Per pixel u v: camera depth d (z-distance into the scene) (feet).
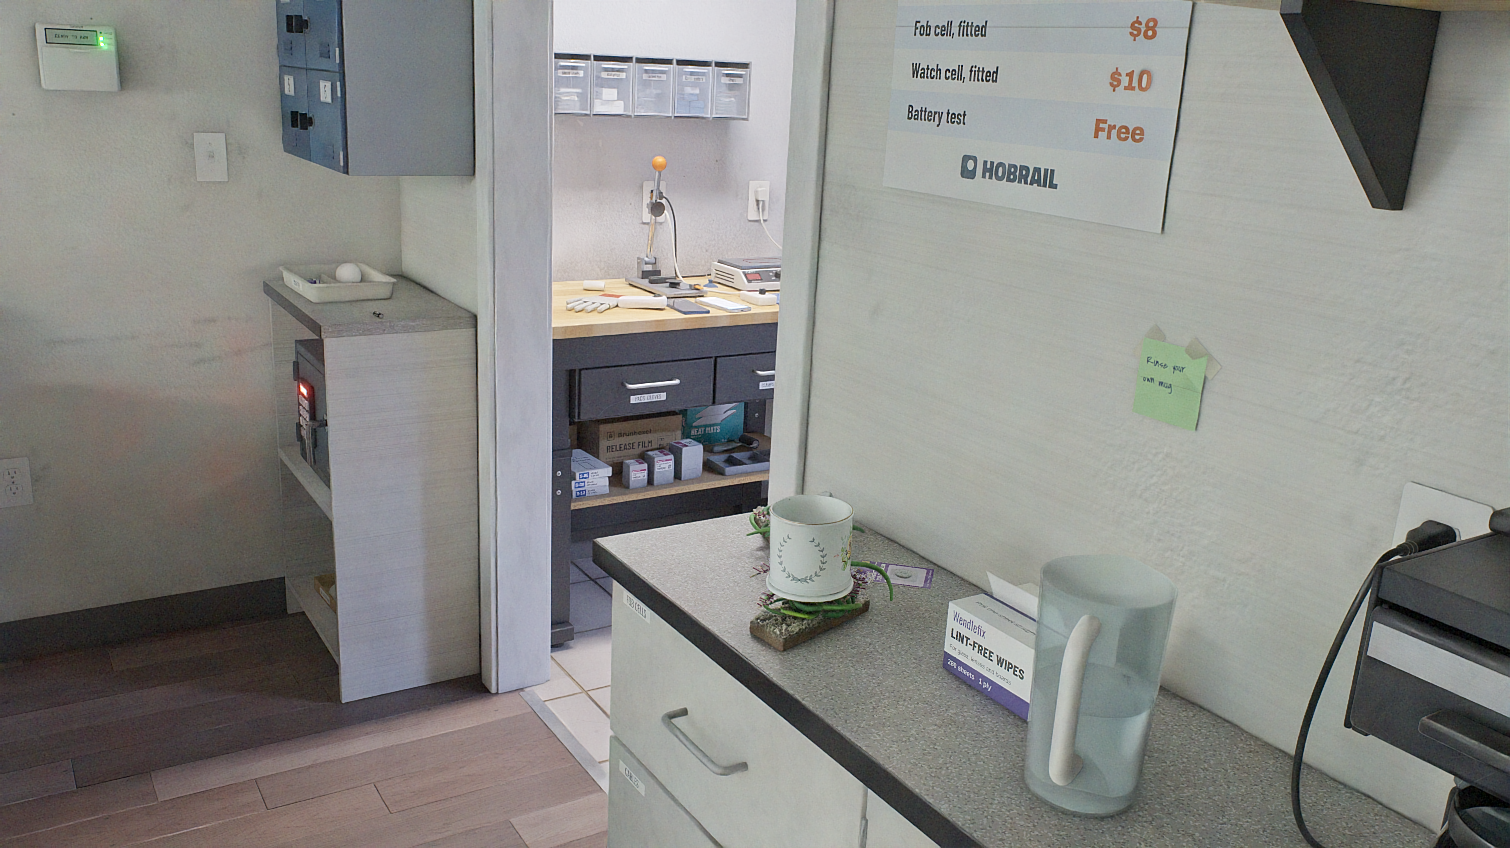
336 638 9.750
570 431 11.212
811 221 5.414
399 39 8.435
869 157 5.105
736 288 11.646
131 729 8.985
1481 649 2.249
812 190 5.380
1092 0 4.023
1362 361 3.383
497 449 9.201
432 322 9.056
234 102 9.682
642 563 4.840
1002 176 4.453
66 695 9.396
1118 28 3.941
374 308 9.270
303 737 8.998
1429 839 3.303
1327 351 3.468
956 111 4.624
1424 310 3.224
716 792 4.531
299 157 9.487
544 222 8.932
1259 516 3.711
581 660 10.363
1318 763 3.631
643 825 5.105
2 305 9.205
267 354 10.312
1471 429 3.155
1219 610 3.870
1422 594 2.347
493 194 8.700
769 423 13.271
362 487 9.120
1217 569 3.860
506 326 8.985
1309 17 2.829
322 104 8.738
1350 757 3.541
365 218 10.449
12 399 9.400
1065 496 4.374
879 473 5.275
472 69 8.752
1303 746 3.290
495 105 8.519
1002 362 4.571
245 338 10.185
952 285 4.758
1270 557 3.694
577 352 9.886
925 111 4.770
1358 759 3.520
